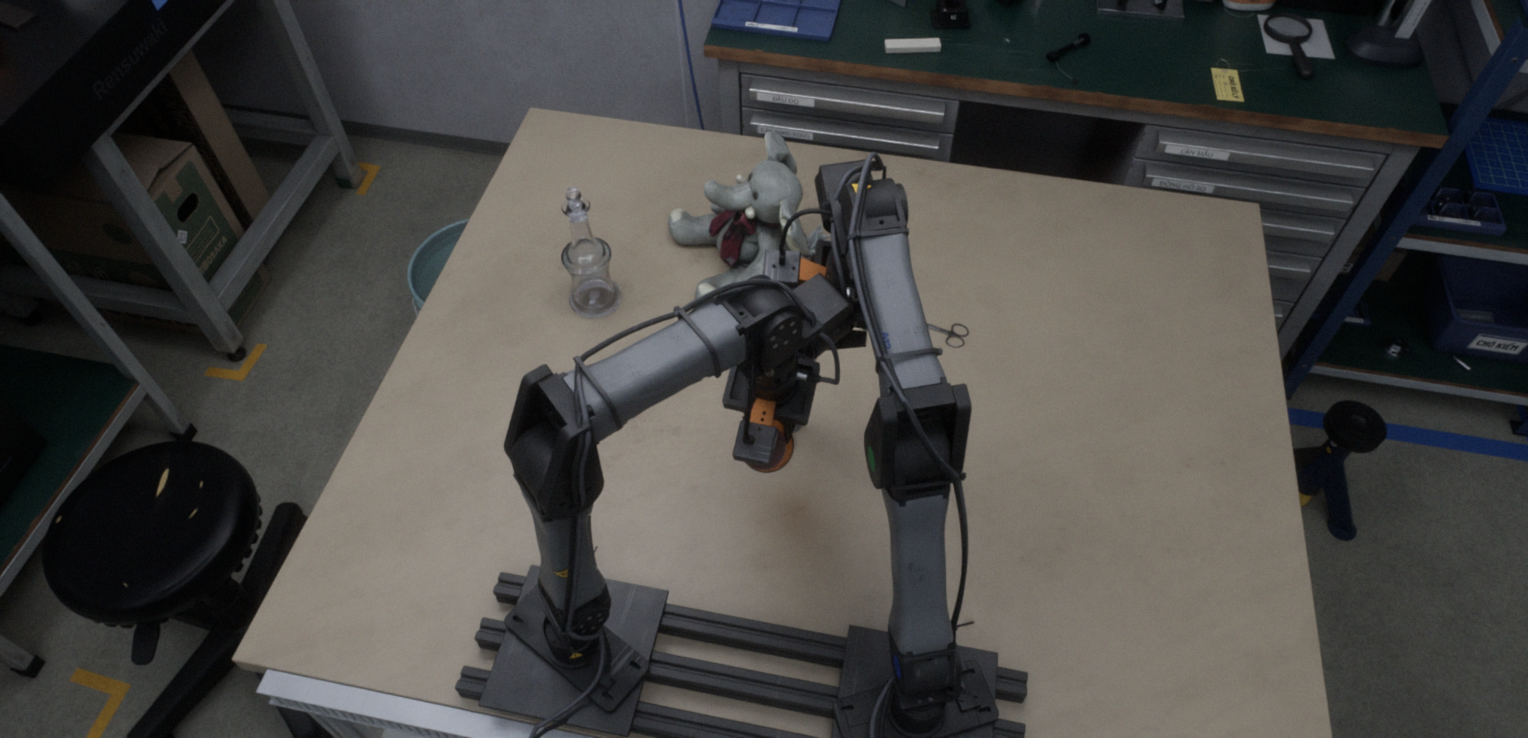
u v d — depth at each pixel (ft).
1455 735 6.291
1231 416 4.881
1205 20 6.159
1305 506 7.284
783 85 6.183
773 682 3.983
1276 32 6.002
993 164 8.537
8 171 5.742
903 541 3.319
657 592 4.195
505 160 6.011
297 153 9.623
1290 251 6.440
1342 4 6.157
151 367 8.056
